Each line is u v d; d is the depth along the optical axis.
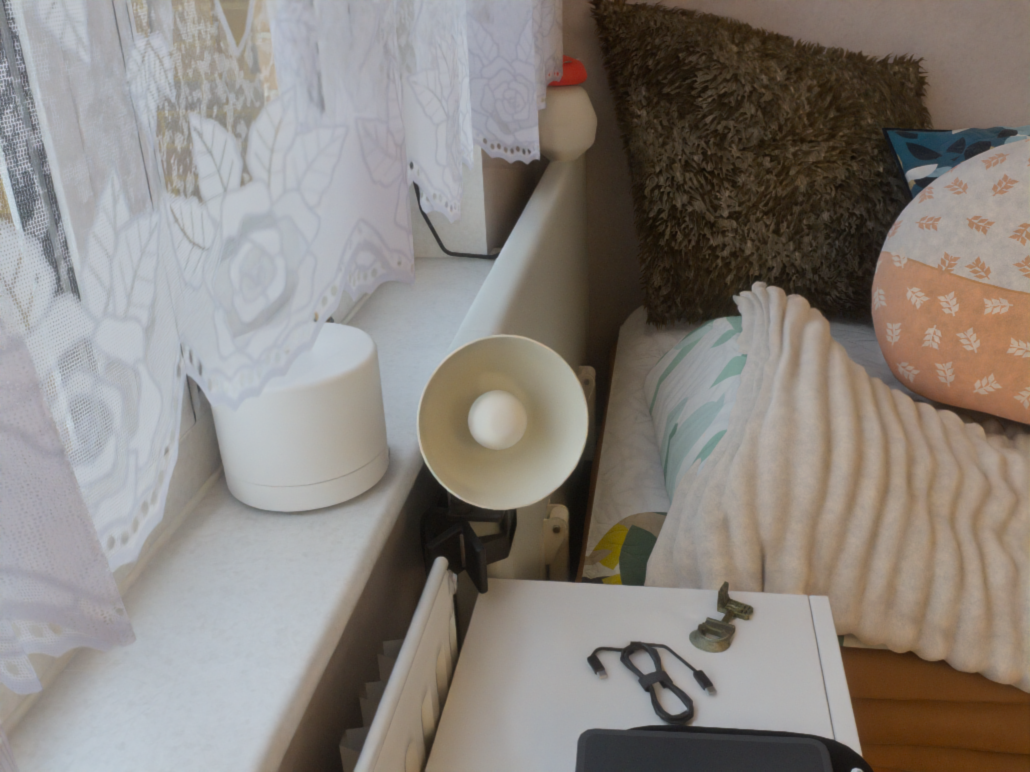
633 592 0.898
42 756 0.561
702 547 0.974
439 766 0.719
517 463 0.751
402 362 1.062
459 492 0.702
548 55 1.283
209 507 0.805
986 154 1.228
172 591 0.702
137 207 0.716
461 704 0.776
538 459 0.745
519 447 0.761
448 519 0.903
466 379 0.749
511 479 0.739
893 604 0.974
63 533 0.274
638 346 1.634
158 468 0.383
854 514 0.970
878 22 1.645
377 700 0.754
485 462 0.754
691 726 0.707
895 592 0.973
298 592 0.696
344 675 0.810
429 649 0.752
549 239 1.276
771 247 1.564
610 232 1.872
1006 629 0.956
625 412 1.444
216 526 0.779
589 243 1.887
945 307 1.193
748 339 1.188
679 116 1.559
